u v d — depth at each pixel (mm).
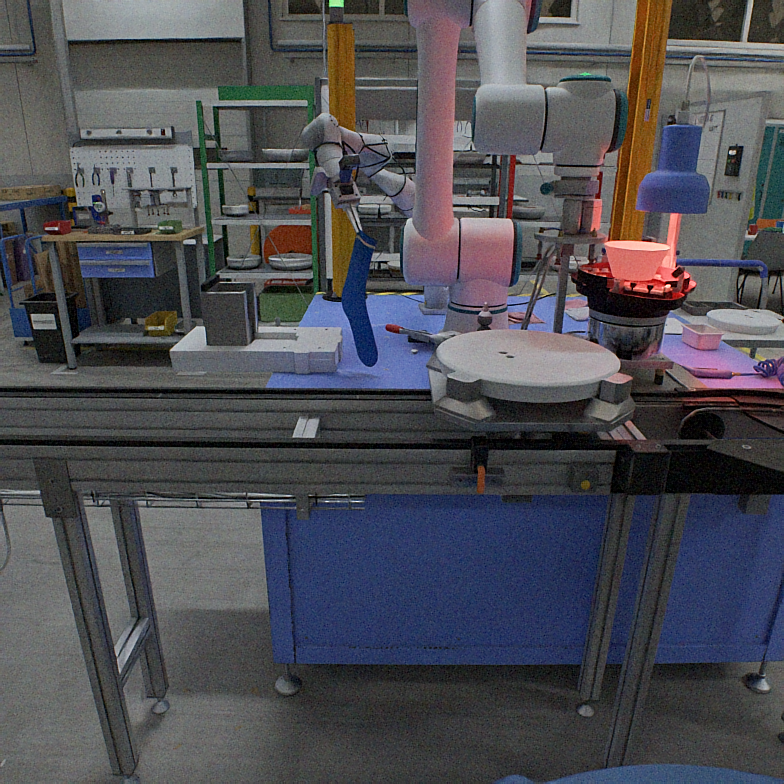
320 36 7297
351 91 2254
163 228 3880
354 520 1506
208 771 1470
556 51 7348
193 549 2316
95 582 1232
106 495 1282
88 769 1465
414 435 1338
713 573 1563
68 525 1153
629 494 1038
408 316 2295
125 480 1125
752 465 1022
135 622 1493
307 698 1681
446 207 1816
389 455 1099
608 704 1664
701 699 1675
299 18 7202
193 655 1821
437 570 1558
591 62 7255
